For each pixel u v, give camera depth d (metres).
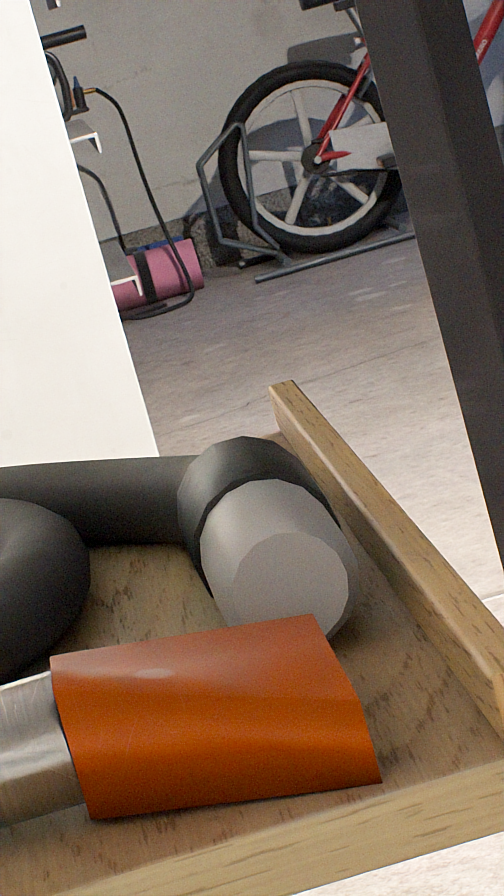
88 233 2.221
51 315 2.229
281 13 5.605
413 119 1.207
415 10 1.186
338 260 5.196
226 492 0.755
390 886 1.742
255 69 5.619
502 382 1.221
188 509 0.785
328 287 4.834
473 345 1.226
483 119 1.215
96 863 0.594
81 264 2.224
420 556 0.710
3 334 2.227
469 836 0.590
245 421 3.664
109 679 0.618
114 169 5.623
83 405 2.245
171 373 4.315
